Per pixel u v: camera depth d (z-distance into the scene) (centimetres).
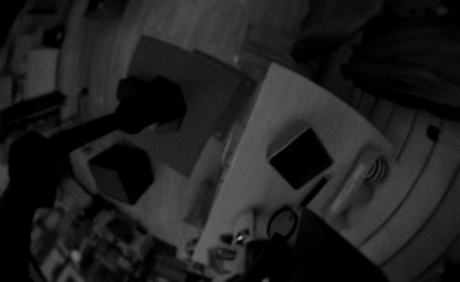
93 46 85.6
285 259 7.5
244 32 79.8
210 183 133.0
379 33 22.5
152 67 40.1
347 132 25.7
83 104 116.2
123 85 38.0
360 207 29.7
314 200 33.7
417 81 11.1
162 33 83.8
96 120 20.6
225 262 53.8
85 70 97.6
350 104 52.0
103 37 82.2
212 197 140.1
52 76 86.8
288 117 26.4
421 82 10.0
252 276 6.1
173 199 149.9
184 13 76.4
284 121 26.8
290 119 26.5
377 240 20.3
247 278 6.0
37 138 7.2
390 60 18.7
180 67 39.6
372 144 25.6
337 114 24.7
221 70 39.1
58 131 61.1
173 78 41.2
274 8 70.1
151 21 78.9
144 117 35.9
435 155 10.1
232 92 41.4
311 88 23.6
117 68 96.9
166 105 39.9
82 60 92.0
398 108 24.8
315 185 31.8
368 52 28.1
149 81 41.3
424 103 11.5
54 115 61.6
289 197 33.9
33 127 68.6
